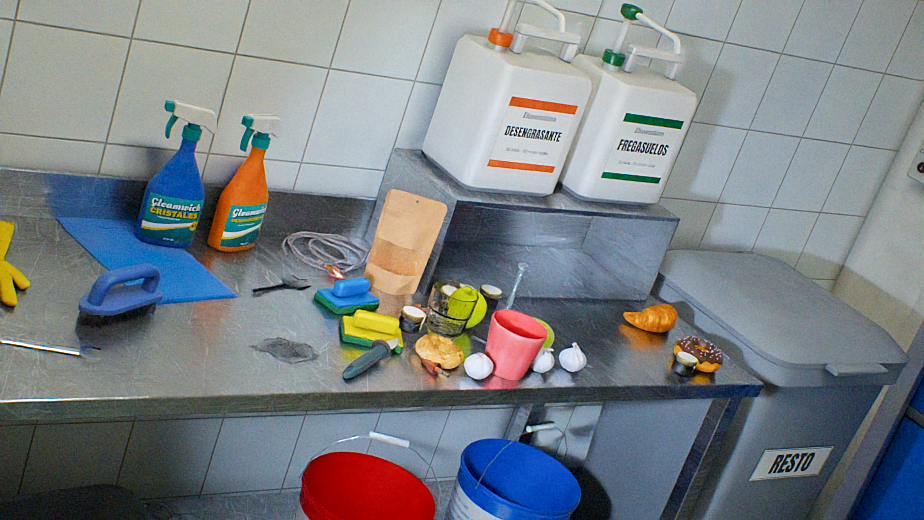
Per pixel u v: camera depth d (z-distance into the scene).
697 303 3.063
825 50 3.372
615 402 3.307
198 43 2.454
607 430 3.331
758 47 3.239
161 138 2.507
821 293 3.267
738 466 3.039
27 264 2.262
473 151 2.643
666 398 2.686
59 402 1.928
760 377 2.925
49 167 2.417
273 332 2.326
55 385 1.956
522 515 2.833
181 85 2.476
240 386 2.122
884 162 3.722
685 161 3.296
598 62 2.856
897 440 3.901
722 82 3.232
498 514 2.841
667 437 3.166
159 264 2.416
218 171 2.605
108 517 2.623
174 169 2.436
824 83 3.430
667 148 2.907
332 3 2.562
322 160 2.722
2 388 1.906
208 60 2.481
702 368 2.771
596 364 2.648
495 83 2.596
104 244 2.418
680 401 3.131
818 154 3.554
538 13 2.836
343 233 2.819
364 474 2.823
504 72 2.583
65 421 2.696
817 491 3.278
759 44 3.236
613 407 3.313
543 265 3.036
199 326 2.259
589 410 3.561
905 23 3.485
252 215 2.559
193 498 2.972
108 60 2.379
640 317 2.881
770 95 3.344
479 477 3.076
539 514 2.832
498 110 2.608
